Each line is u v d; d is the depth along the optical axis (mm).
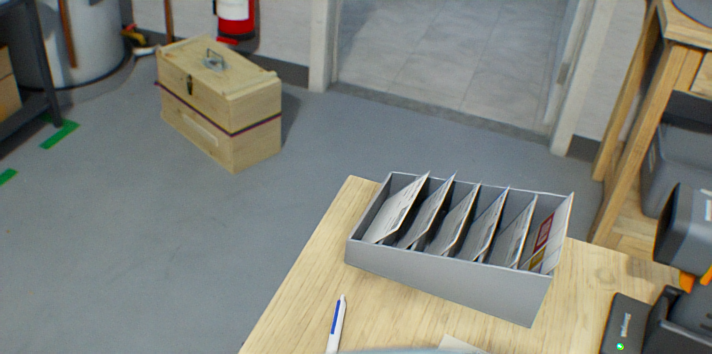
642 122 1513
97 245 1717
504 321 586
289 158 2106
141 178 1968
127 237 1752
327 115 2336
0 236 1712
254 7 2253
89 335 1472
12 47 2159
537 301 556
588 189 2084
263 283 1655
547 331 579
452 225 626
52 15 2089
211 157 2080
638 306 594
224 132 1937
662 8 1408
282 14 2328
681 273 505
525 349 561
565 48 2162
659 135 1722
